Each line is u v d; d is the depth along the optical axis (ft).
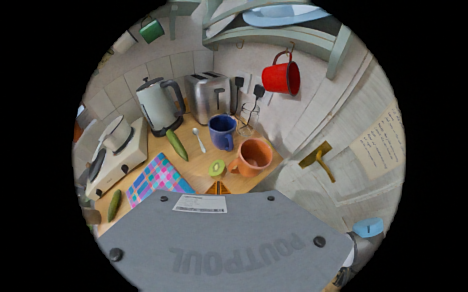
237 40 0.507
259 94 0.805
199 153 0.962
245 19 0.216
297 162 1.080
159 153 0.827
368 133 0.244
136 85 0.590
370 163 0.267
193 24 0.384
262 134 1.254
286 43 0.301
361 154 0.342
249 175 0.752
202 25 0.418
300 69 0.438
